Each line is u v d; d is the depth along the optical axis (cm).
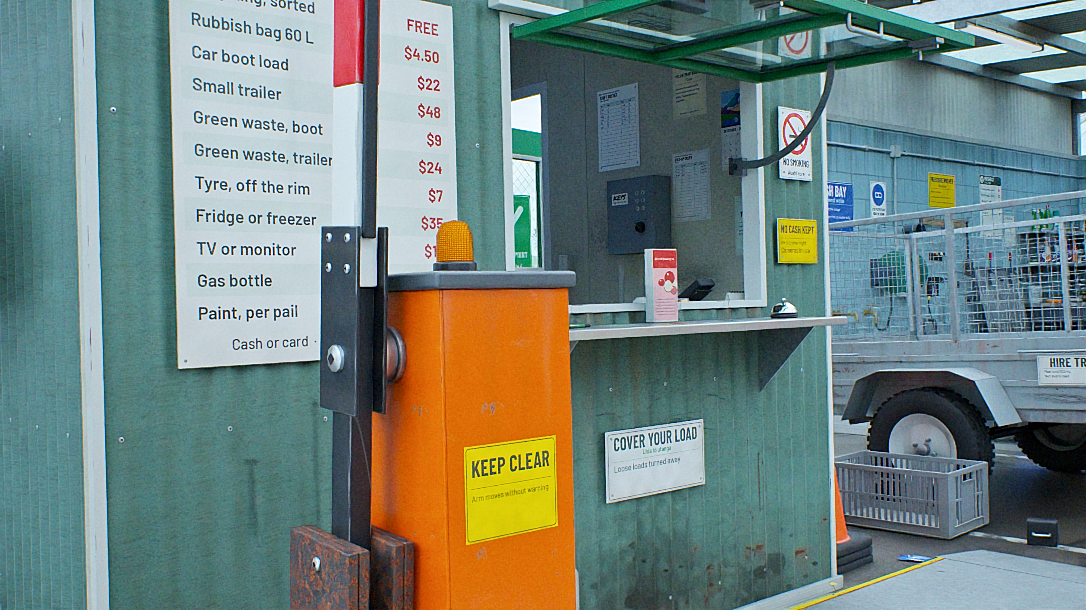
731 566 332.0
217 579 223.0
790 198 356.2
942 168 931.8
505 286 176.0
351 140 169.8
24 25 240.6
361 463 173.8
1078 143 1123.3
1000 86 1021.0
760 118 344.1
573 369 289.5
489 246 272.1
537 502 181.2
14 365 252.4
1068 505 498.5
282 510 232.9
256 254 227.5
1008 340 477.5
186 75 217.9
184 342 216.8
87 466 209.0
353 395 169.4
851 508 465.6
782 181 351.7
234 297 224.0
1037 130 1074.7
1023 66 999.2
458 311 170.9
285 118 232.4
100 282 206.4
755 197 344.1
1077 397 454.9
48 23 223.8
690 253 406.8
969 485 449.0
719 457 330.5
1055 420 463.7
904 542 432.7
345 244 170.4
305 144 235.5
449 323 169.7
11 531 258.1
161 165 216.1
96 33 208.2
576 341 260.5
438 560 170.3
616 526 299.3
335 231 172.8
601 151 442.9
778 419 350.8
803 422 357.4
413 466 175.4
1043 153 1061.4
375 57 168.8
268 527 229.5
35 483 240.8
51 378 229.3
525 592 179.2
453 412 170.0
